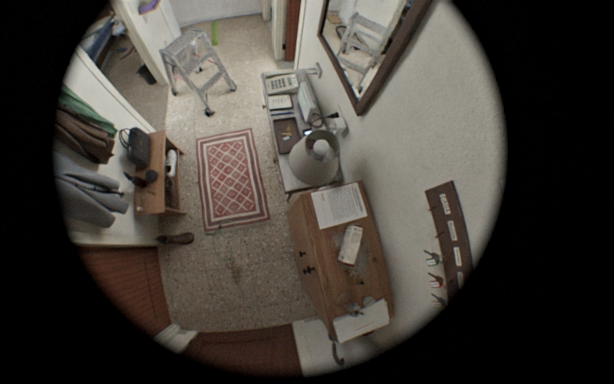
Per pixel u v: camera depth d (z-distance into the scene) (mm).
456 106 311
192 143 1932
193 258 1492
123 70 2416
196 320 1258
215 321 1270
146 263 1254
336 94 916
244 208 1685
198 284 1401
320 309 716
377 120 628
